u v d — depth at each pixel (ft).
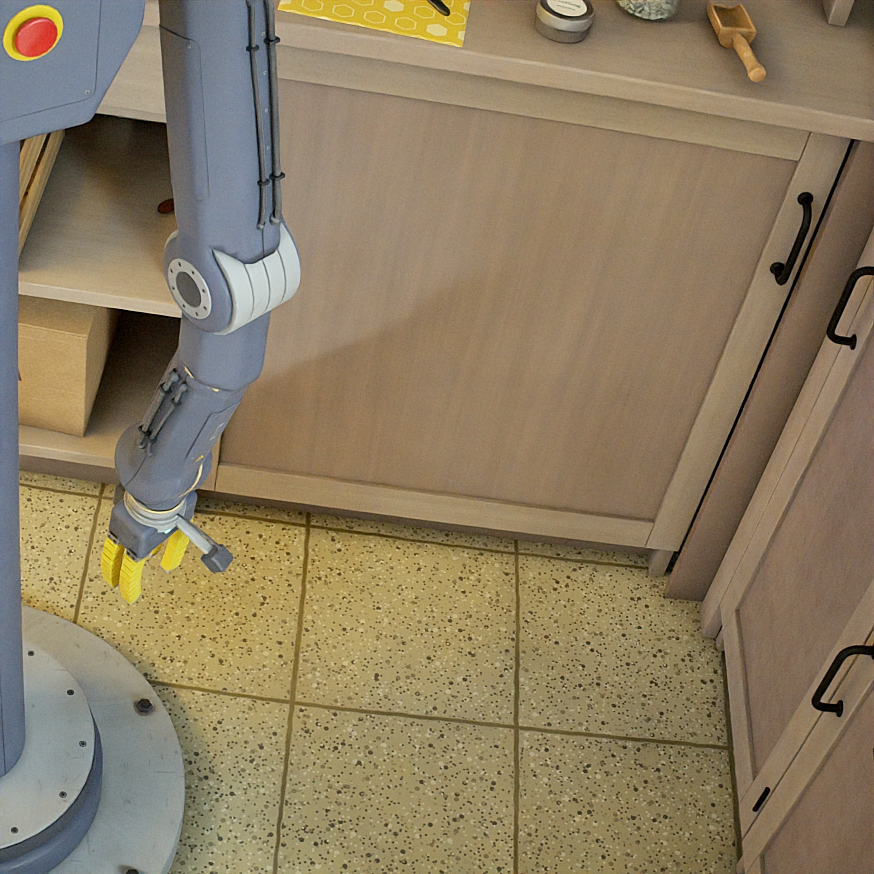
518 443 7.417
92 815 6.417
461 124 6.263
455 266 6.733
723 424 7.277
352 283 6.807
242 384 5.284
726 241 6.611
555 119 6.208
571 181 6.431
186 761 6.916
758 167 6.360
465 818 6.952
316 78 6.109
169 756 6.748
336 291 6.838
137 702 6.901
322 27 5.864
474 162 6.381
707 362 7.059
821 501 6.584
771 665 6.862
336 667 7.405
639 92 6.004
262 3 4.506
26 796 6.153
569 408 7.262
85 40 4.097
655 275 6.740
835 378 6.575
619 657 7.710
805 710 6.294
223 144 4.673
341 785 6.968
